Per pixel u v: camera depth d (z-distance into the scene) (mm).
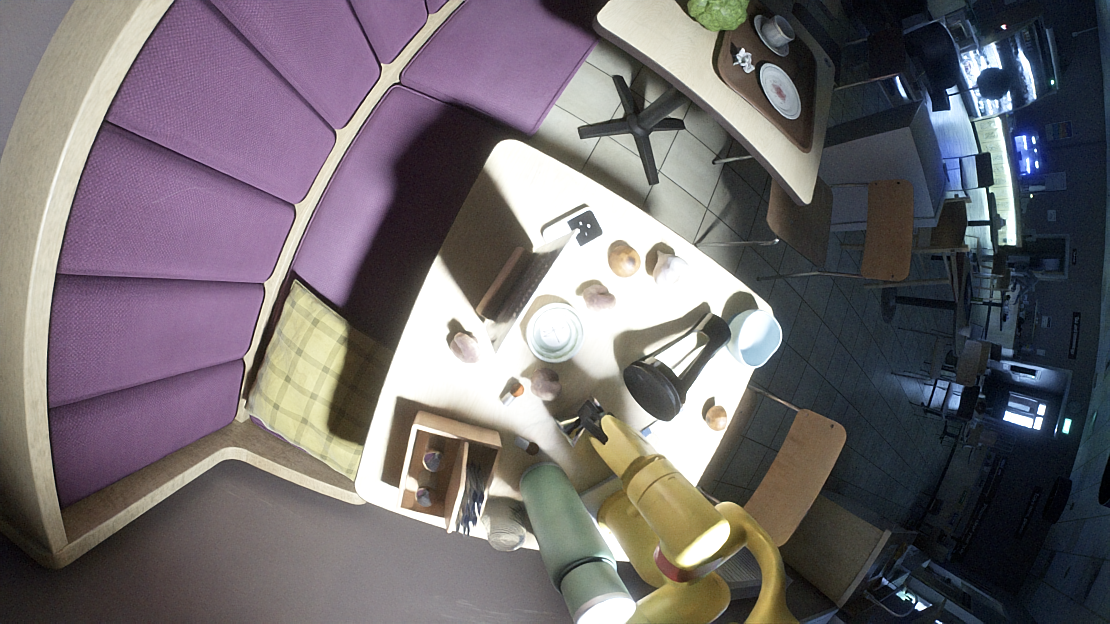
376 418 508
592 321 580
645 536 510
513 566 891
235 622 283
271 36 273
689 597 365
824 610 1072
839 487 2286
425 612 573
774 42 570
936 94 1755
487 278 525
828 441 805
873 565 1081
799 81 639
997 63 1996
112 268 205
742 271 1544
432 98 701
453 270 509
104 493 218
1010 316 3739
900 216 814
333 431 652
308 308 624
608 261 570
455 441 542
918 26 2212
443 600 636
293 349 601
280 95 375
